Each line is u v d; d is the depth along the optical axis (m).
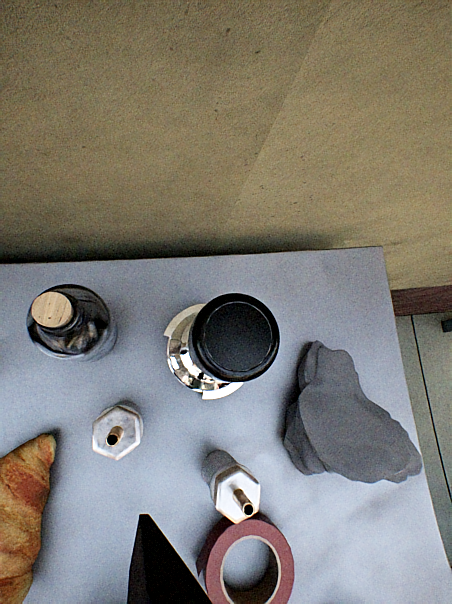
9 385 0.256
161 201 0.239
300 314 0.301
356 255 0.319
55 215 0.245
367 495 0.289
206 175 0.214
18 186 0.208
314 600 0.271
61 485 0.252
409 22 0.138
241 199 0.249
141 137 0.176
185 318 0.275
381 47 0.145
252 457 0.277
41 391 0.259
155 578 0.054
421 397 1.165
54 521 0.249
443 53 0.153
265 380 0.288
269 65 0.144
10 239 0.277
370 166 0.227
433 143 0.213
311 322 0.302
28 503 0.228
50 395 0.259
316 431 0.257
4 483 0.225
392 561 0.284
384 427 0.265
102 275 0.278
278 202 0.260
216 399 0.279
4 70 0.138
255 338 0.182
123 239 0.297
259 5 0.123
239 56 0.139
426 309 1.088
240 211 0.267
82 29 0.125
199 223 0.280
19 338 0.261
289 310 0.300
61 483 0.253
